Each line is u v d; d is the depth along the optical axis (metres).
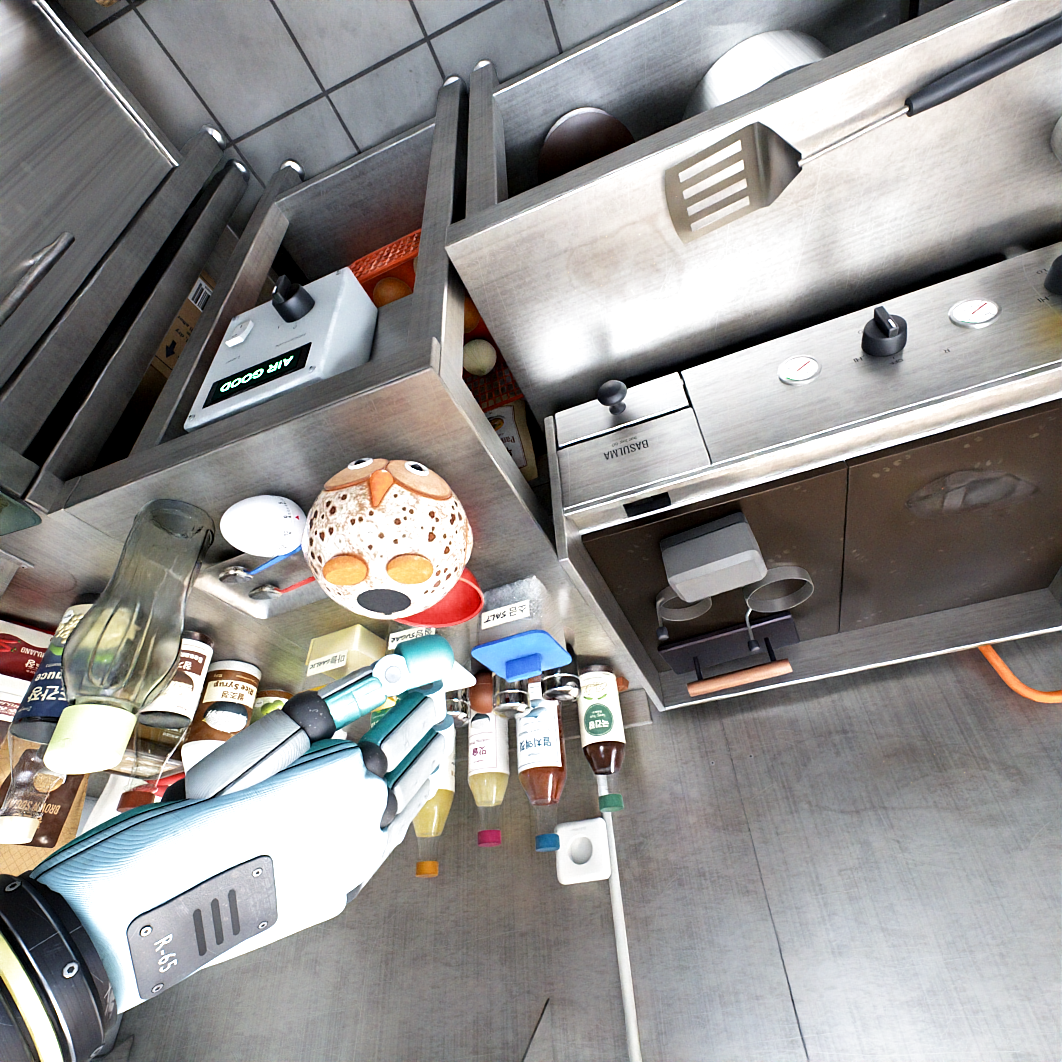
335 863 0.213
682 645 0.869
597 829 0.891
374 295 1.055
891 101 0.501
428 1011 0.873
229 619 0.731
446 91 0.953
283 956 0.996
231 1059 0.934
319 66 0.975
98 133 0.786
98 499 0.545
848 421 0.549
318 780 0.206
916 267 0.627
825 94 0.493
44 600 0.668
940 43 0.471
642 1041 0.767
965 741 0.822
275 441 0.505
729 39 0.838
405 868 1.005
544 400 0.732
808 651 0.905
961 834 0.768
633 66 0.855
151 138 0.879
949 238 0.603
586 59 0.844
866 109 0.504
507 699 0.787
